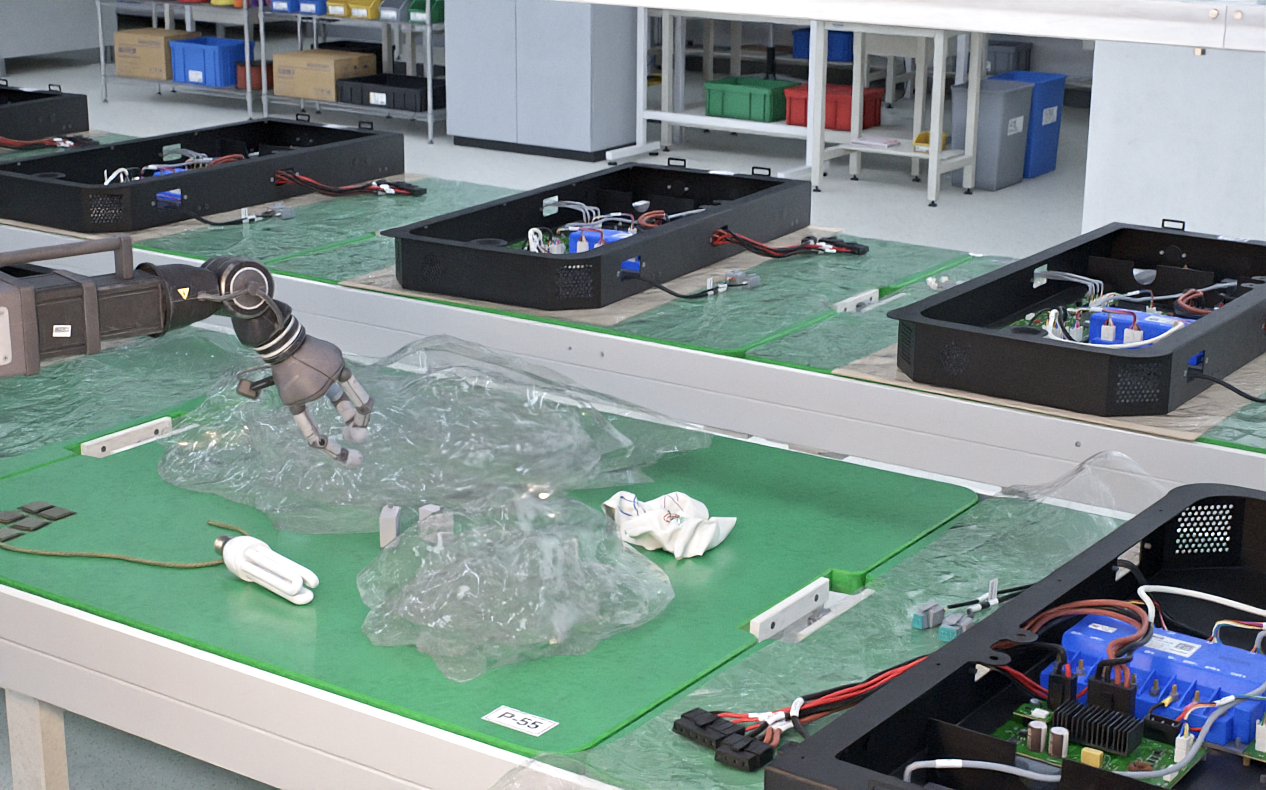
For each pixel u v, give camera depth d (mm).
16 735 2413
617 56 9735
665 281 3793
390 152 4838
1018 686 2009
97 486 2650
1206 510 2360
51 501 2592
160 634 2195
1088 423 2980
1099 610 2056
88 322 2093
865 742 1813
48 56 13624
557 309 3578
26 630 2303
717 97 9888
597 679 2077
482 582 2334
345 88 10538
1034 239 8093
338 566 2379
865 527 2523
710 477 2707
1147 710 1957
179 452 2791
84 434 2867
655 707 2027
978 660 1880
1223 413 3004
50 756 2407
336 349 2312
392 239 4170
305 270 3886
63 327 2078
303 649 2145
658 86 12423
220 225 4273
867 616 2246
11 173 4295
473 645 2159
